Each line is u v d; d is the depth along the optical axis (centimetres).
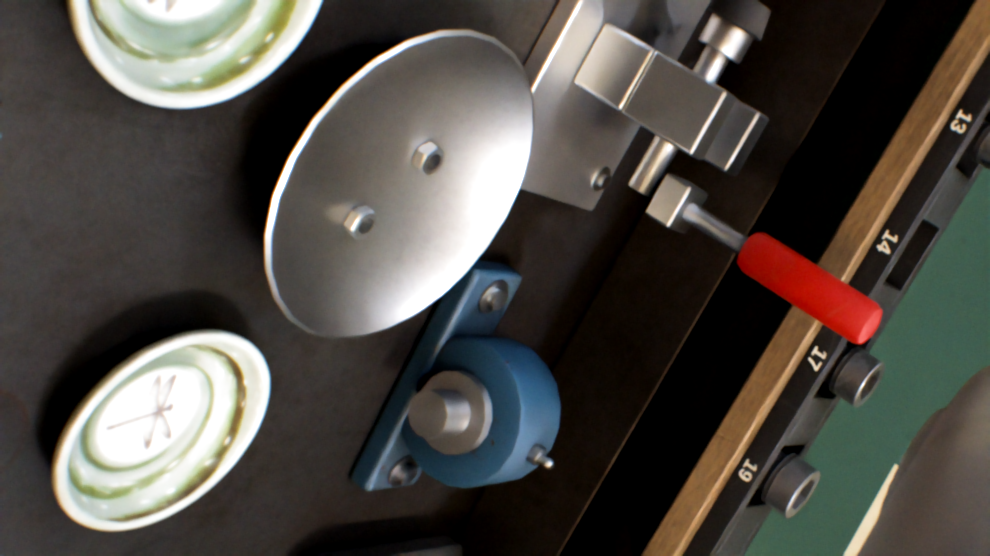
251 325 54.1
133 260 46.8
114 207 44.8
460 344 63.8
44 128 40.8
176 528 57.6
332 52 49.1
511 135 56.7
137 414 50.2
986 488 8.1
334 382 61.2
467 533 80.9
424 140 54.2
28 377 45.9
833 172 76.6
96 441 49.2
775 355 65.1
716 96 57.9
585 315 78.3
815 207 76.9
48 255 43.6
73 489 48.4
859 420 72.8
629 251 77.3
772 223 78.0
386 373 64.4
